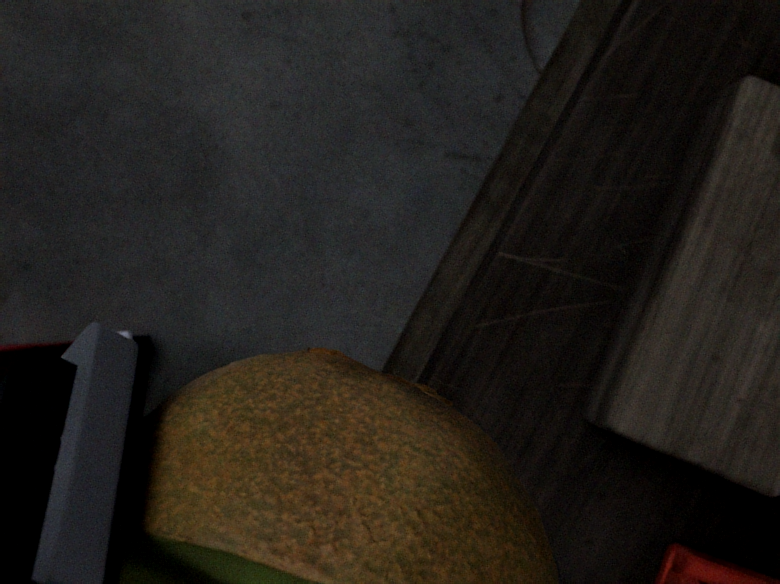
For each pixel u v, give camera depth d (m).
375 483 0.115
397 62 1.346
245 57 1.334
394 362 1.170
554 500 0.442
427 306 1.173
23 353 0.832
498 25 1.354
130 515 0.114
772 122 0.404
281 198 1.334
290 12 1.338
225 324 1.328
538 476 0.442
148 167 1.325
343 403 0.122
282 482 0.113
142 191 1.324
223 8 1.333
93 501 0.107
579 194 0.445
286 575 0.109
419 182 1.345
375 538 0.111
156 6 1.328
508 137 1.183
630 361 0.402
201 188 1.328
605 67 0.446
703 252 0.402
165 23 1.329
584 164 0.445
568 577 0.442
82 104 1.321
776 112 0.404
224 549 0.109
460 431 0.125
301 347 1.333
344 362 0.130
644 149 0.447
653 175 0.447
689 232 0.402
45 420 0.115
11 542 0.102
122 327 1.320
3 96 1.315
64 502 0.104
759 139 0.404
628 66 0.447
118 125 1.323
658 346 0.400
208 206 1.329
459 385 0.441
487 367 0.441
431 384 0.440
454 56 1.350
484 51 1.353
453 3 1.351
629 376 0.400
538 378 0.443
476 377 0.441
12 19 1.317
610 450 0.444
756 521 0.447
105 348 0.122
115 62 1.324
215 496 0.112
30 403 0.115
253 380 0.125
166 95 1.328
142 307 1.322
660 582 0.437
